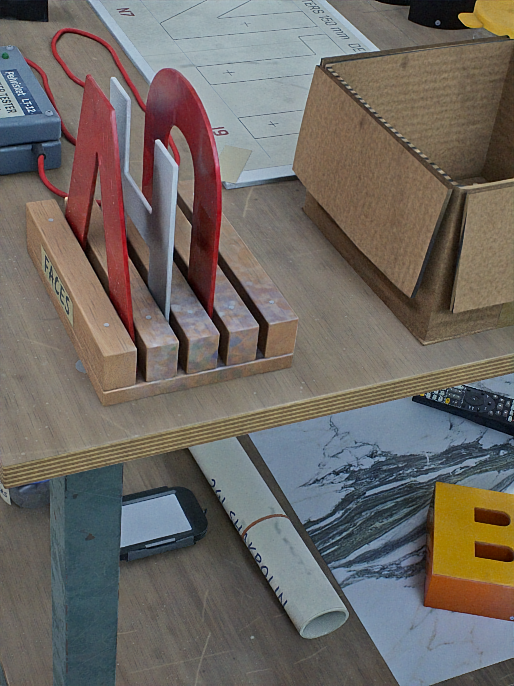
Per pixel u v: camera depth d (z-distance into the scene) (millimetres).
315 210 886
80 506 786
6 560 1367
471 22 1048
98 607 858
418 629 1346
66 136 953
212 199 690
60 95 1011
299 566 1347
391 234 769
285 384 745
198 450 1493
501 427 1606
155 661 1279
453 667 1310
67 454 680
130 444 696
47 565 1367
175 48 1092
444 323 785
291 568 1345
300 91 1049
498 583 1332
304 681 1278
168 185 676
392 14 1216
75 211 774
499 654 1330
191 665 1280
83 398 716
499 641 1344
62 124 964
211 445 1489
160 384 719
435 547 1364
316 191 845
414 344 789
